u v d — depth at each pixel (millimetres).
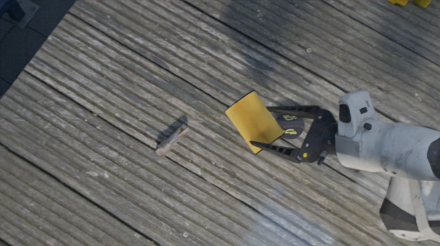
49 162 1479
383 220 1163
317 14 1595
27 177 1468
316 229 1437
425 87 1540
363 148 1123
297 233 1434
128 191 1460
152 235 1431
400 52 1566
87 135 1498
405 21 1591
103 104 1521
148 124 1507
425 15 1596
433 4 1605
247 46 1568
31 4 2443
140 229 1434
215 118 1513
